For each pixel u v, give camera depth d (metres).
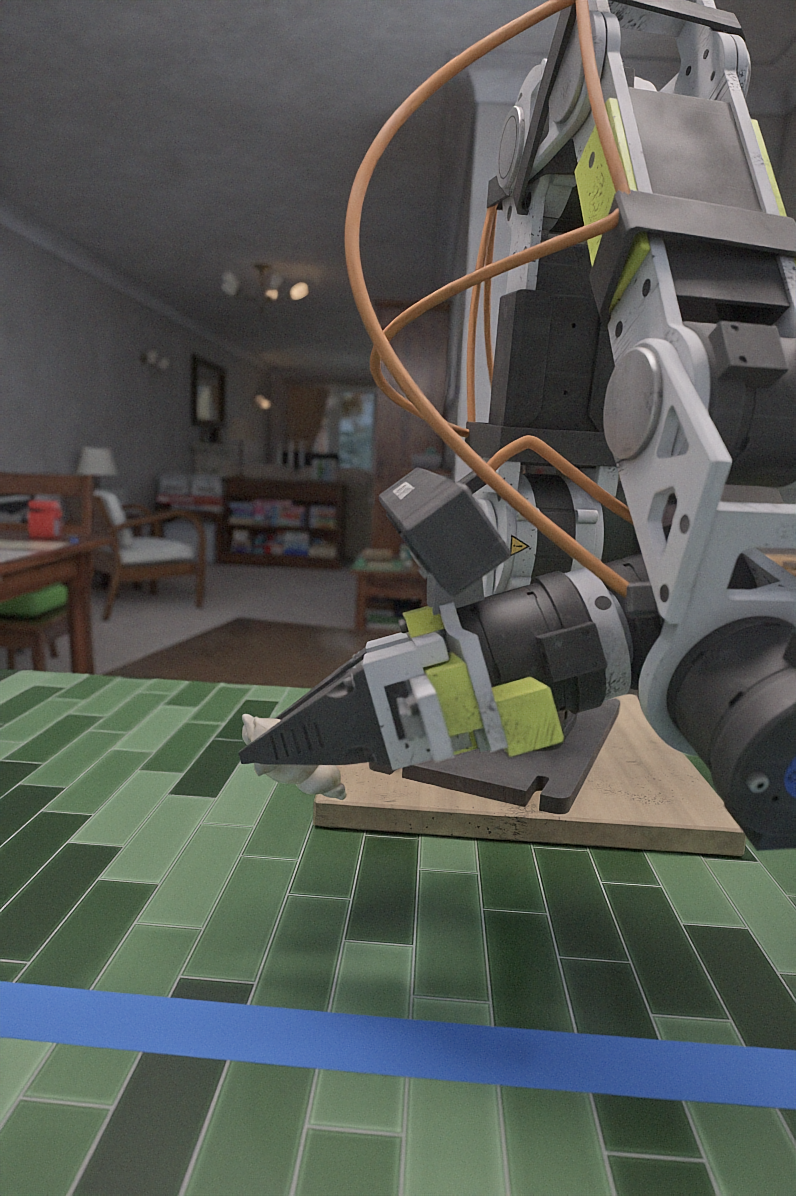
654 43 2.280
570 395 0.445
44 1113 0.235
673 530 0.254
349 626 4.626
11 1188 0.211
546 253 0.299
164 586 5.665
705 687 0.255
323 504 7.053
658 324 0.279
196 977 0.301
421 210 3.948
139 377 6.338
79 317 5.184
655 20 0.362
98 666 3.543
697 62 0.353
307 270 5.361
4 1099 0.240
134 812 0.435
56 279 4.832
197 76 2.621
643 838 0.416
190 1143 0.228
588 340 0.437
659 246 0.286
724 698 0.245
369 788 0.442
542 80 0.366
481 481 0.319
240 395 9.844
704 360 0.257
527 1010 0.291
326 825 0.426
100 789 0.462
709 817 0.424
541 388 0.437
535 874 0.389
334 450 12.132
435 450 3.711
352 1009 0.288
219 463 8.481
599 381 0.442
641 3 0.328
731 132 0.321
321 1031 0.275
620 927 0.347
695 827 0.414
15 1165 0.217
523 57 2.385
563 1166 0.226
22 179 3.730
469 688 0.257
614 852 0.415
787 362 0.264
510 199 0.451
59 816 0.426
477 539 0.249
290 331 8.091
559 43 0.342
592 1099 0.251
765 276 0.293
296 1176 0.219
